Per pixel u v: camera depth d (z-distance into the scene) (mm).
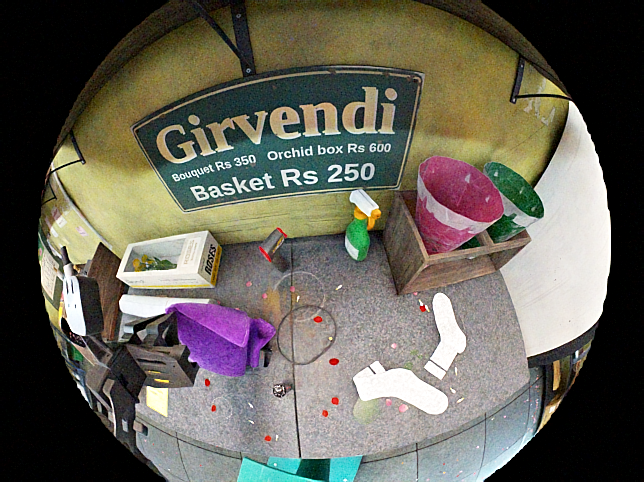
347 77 261
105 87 130
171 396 339
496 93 248
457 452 570
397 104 302
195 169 377
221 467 583
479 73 222
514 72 181
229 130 320
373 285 533
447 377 365
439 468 520
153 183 391
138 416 659
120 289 578
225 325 284
